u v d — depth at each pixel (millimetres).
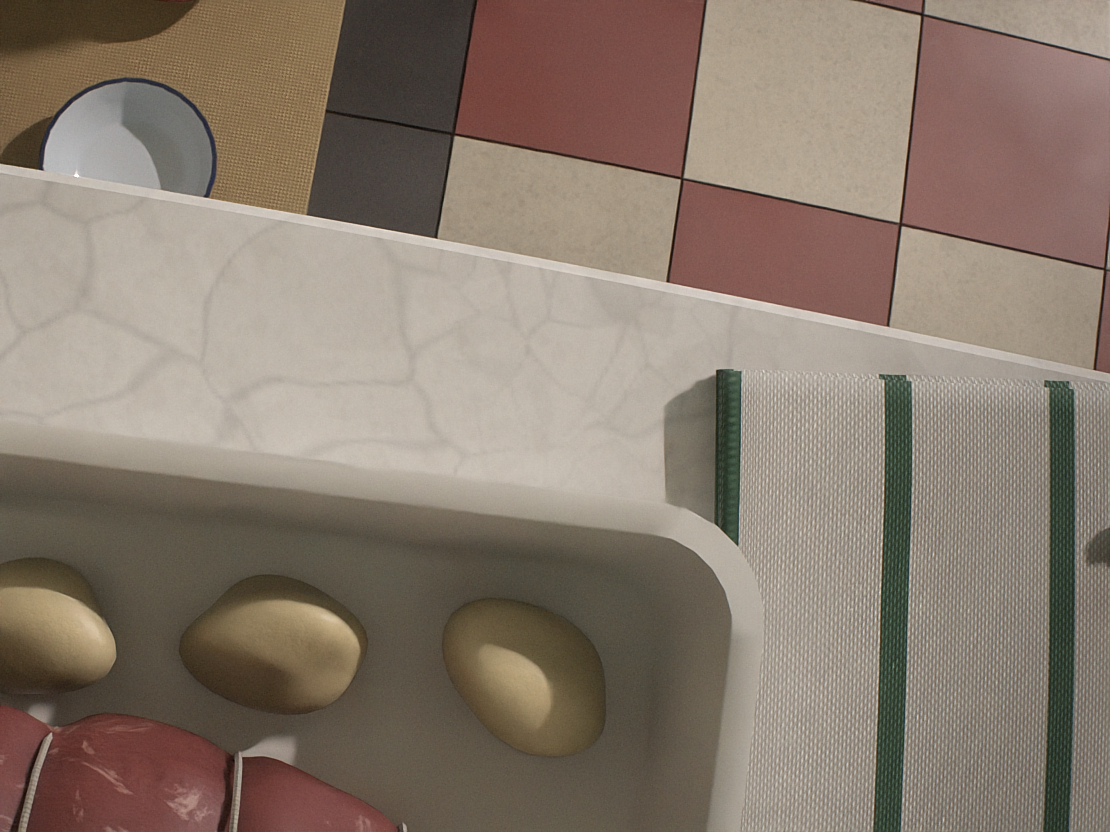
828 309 1487
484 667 524
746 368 570
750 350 570
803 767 551
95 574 558
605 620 559
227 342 568
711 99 1502
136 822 471
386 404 567
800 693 553
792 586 556
